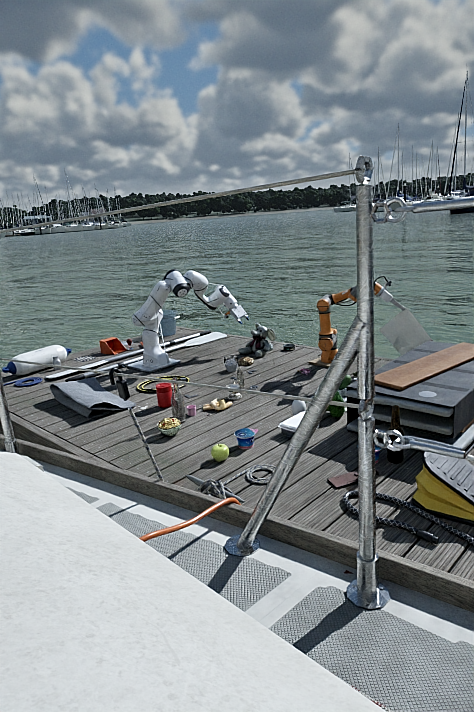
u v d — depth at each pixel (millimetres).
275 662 216
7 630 187
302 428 735
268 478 1916
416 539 1523
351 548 816
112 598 228
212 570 840
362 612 717
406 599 738
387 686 593
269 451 2150
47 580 228
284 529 899
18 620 195
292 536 890
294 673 212
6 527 270
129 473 1170
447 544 1490
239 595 772
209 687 184
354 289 2990
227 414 2583
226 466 2051
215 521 999
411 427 2096
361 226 604
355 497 1764
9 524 274
